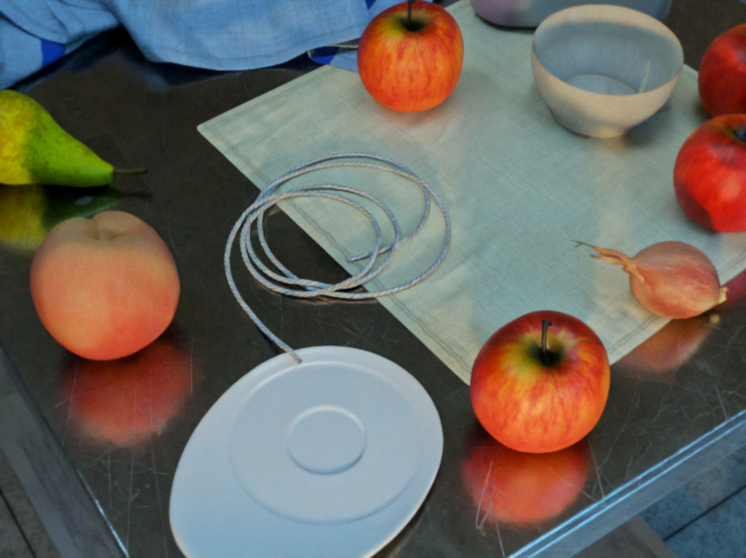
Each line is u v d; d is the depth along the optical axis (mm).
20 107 716
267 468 600
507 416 578
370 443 611
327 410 626
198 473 593
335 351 650
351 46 845
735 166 679
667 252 654
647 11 846
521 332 590
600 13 806
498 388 578
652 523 1501
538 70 762
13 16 856
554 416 574
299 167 759
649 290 653
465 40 858
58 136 729
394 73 759
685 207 713
